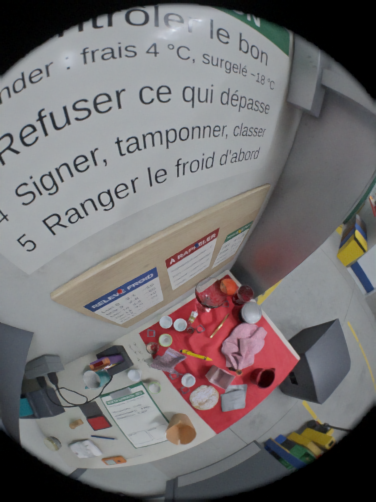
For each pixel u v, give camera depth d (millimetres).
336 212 225
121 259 194
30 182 72
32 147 56
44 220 101
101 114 71
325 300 1416
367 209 1689
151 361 507
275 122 159
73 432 237
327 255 1820
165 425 338
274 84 93
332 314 1286
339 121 100
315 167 223
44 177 78
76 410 327
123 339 554
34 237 103
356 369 662
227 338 539
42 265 128
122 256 193
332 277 1593
